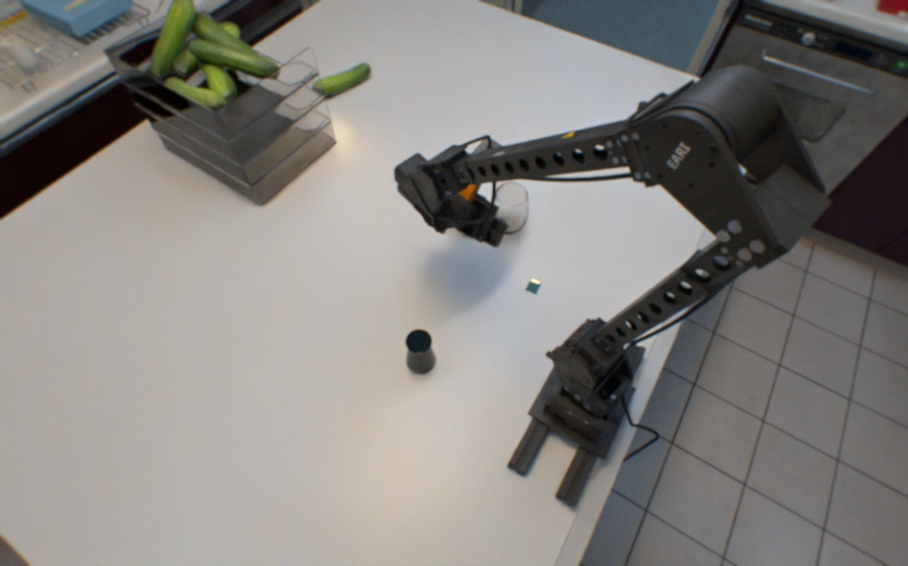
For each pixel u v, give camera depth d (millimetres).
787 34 1527
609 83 1311
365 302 941
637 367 848
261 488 762
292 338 898
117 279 960
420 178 671
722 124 319
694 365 1771
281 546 720
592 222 1056
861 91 1489
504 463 787
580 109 1253
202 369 864
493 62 1352
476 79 1311
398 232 1033
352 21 1447
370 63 1341
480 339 904
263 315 923
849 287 1960
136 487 759
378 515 744
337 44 1385
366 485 766
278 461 783
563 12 2990
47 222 1031
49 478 764
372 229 1036
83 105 1294
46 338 890
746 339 1829
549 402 762
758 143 350
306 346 890
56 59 1265
